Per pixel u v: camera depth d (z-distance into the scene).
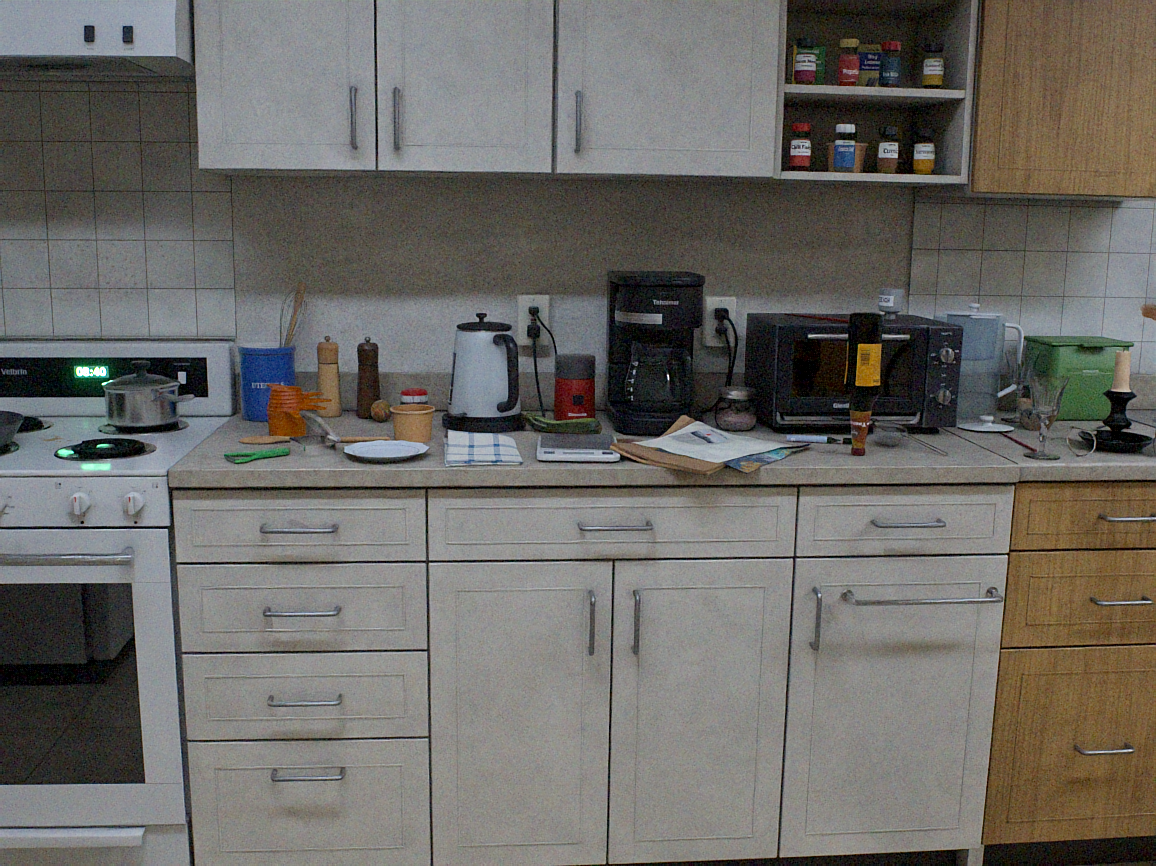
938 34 2.484
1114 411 2.302
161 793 2.135
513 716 2.171
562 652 2.156
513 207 2.618
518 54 2.238
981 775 2.279
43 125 2.488
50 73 2.437
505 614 2.133
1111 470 2.183
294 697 2.128
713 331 2.672
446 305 2.645
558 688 2.168
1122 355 2.278
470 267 2.634
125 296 2.569
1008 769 2.294
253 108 2.215
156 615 2.072
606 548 2.126
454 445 2.185
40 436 2.317
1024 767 2.296
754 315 2.578
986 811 2.307
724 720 2.209
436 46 2.223
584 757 2.199
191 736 2.126
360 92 2.226
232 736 2.132
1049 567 2.221
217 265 2.574
